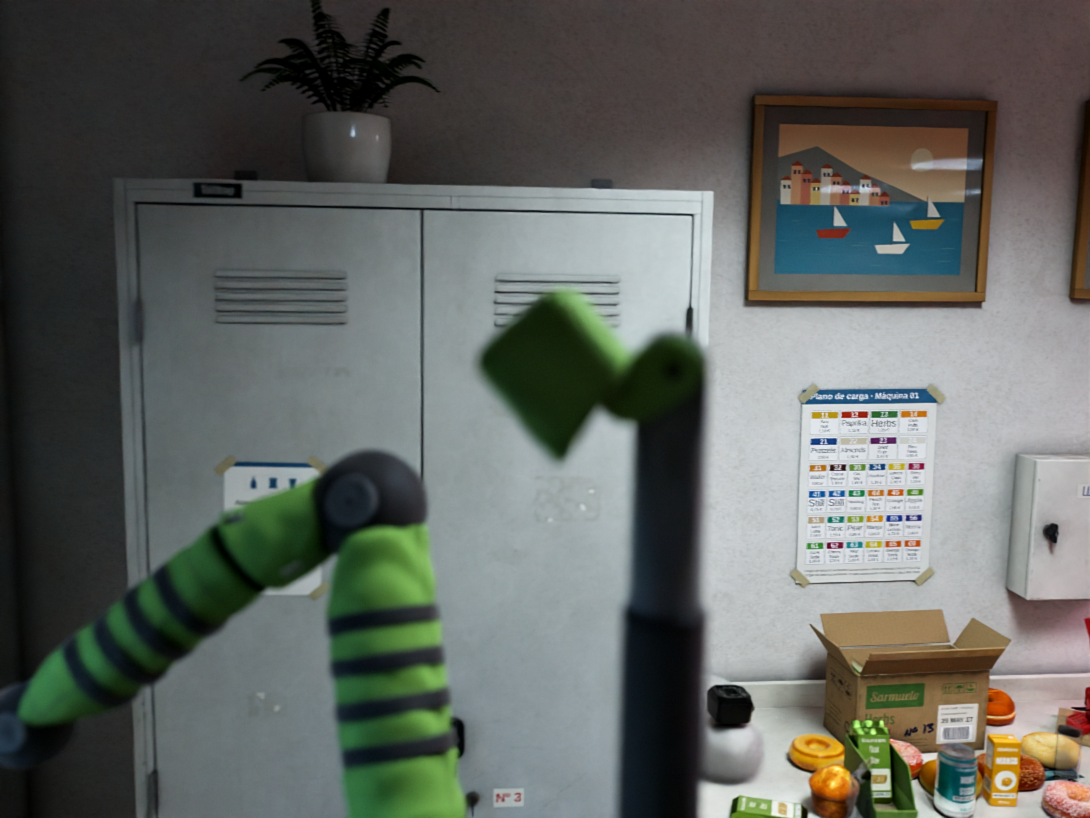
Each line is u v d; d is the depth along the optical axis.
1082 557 2.178
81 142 1.959
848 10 2.070
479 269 1.572
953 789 1.752
